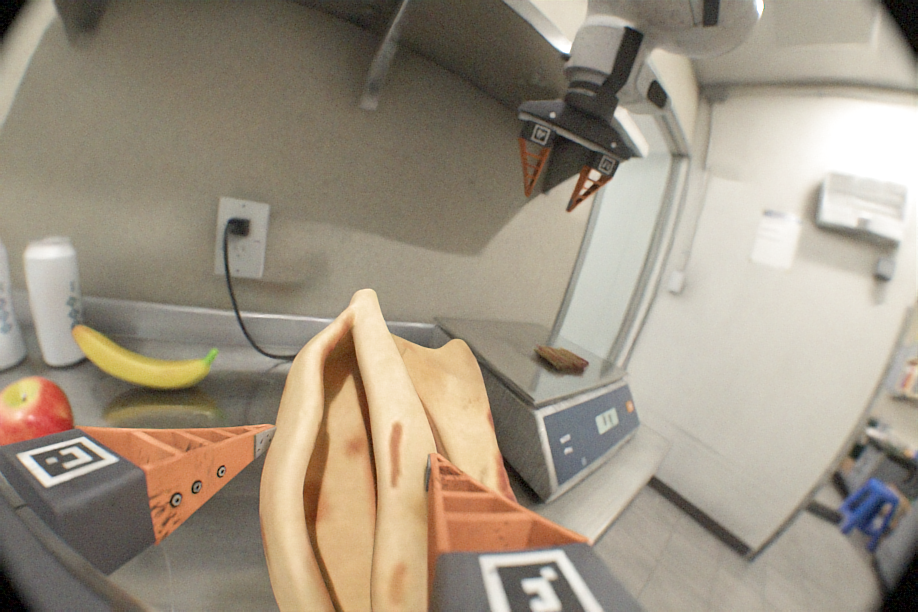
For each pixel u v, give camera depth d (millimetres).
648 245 1353
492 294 664
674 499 1049
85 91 128
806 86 517
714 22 91
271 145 319
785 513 563
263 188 337
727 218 1002
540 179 614
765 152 787
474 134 484
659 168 1261
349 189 408
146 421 172
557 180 586
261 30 236
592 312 1626
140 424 165
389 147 415
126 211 229
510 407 306
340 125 360
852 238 480
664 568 678
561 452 266
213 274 335
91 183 182
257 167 320
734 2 72
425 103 412
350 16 274
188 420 203
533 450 267
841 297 533
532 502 247
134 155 210
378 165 418
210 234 315
